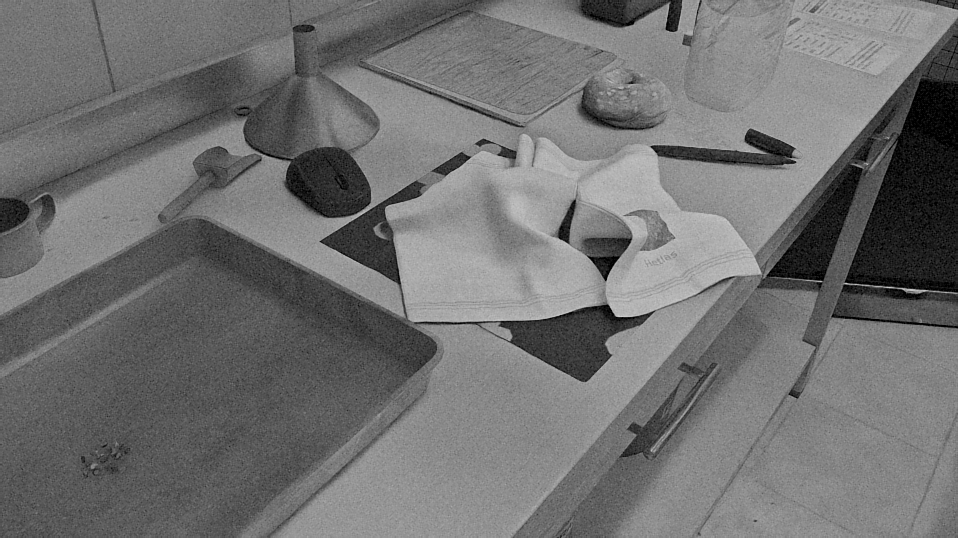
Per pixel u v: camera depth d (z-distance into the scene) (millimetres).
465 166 892
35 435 581
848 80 1118
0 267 711
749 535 1574
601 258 772
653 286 738
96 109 850
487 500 553
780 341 1778
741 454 1525
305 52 889
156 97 902
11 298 698
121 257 689
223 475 560
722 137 974
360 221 807
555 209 752
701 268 752
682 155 925
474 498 554
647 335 691
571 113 1008
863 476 1697
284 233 787
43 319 646
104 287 683
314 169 816
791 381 1682
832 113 1036
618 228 716
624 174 866
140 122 898
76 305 666
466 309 704
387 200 838
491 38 1165
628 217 754
